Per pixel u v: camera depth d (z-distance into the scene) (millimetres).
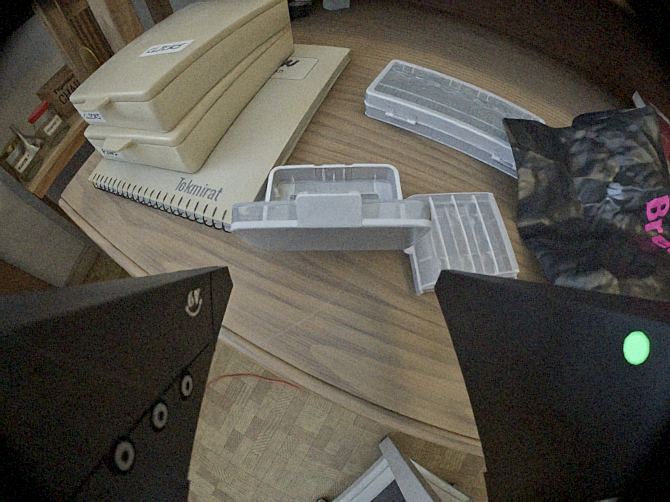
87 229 184
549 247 145
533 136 156
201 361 71
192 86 145
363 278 157
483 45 292
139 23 205
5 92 330
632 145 123
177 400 54
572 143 163
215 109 171
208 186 174
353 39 286
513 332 56
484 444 57
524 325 52
